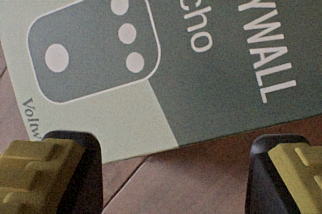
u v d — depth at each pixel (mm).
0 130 311
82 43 204
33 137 220
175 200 269
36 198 90
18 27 216
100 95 204
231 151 254
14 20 216
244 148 251
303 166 102
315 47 169
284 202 93
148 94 195
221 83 183
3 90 306
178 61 189
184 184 266
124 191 281
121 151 203
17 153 103
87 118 208
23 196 91
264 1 174
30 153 103
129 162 277
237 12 178
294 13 170
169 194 270
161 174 270
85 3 202
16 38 217
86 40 203
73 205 92
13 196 91
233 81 181
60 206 91
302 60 171
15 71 219
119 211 284
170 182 269
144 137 198
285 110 175
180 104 191
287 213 90
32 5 212
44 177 96
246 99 180
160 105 194
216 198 260
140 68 195
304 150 106
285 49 173
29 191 92
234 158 253
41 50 212
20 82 219
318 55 169
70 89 209
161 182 271
